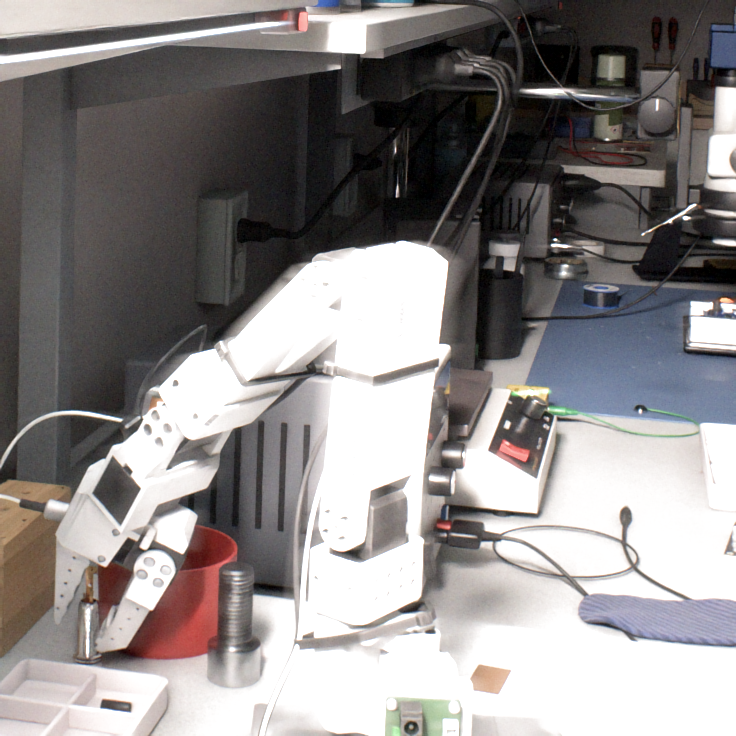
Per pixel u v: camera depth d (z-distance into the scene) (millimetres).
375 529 787
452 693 727
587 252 2550
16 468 1276
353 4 1283
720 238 1985
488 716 869
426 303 790
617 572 1243
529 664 970
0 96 1207
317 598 792
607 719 902
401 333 777
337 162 2348
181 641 960
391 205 1824
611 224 2973
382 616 806
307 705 875
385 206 1860
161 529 890
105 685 904
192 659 962
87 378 1424
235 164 1873
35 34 577
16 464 1275
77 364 1397
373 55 1166
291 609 1040
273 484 1180
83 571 912
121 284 1500
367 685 805
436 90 2044
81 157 1381
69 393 1178
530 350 1971
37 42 588
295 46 1084
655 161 3081
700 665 976
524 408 1511
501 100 1430
